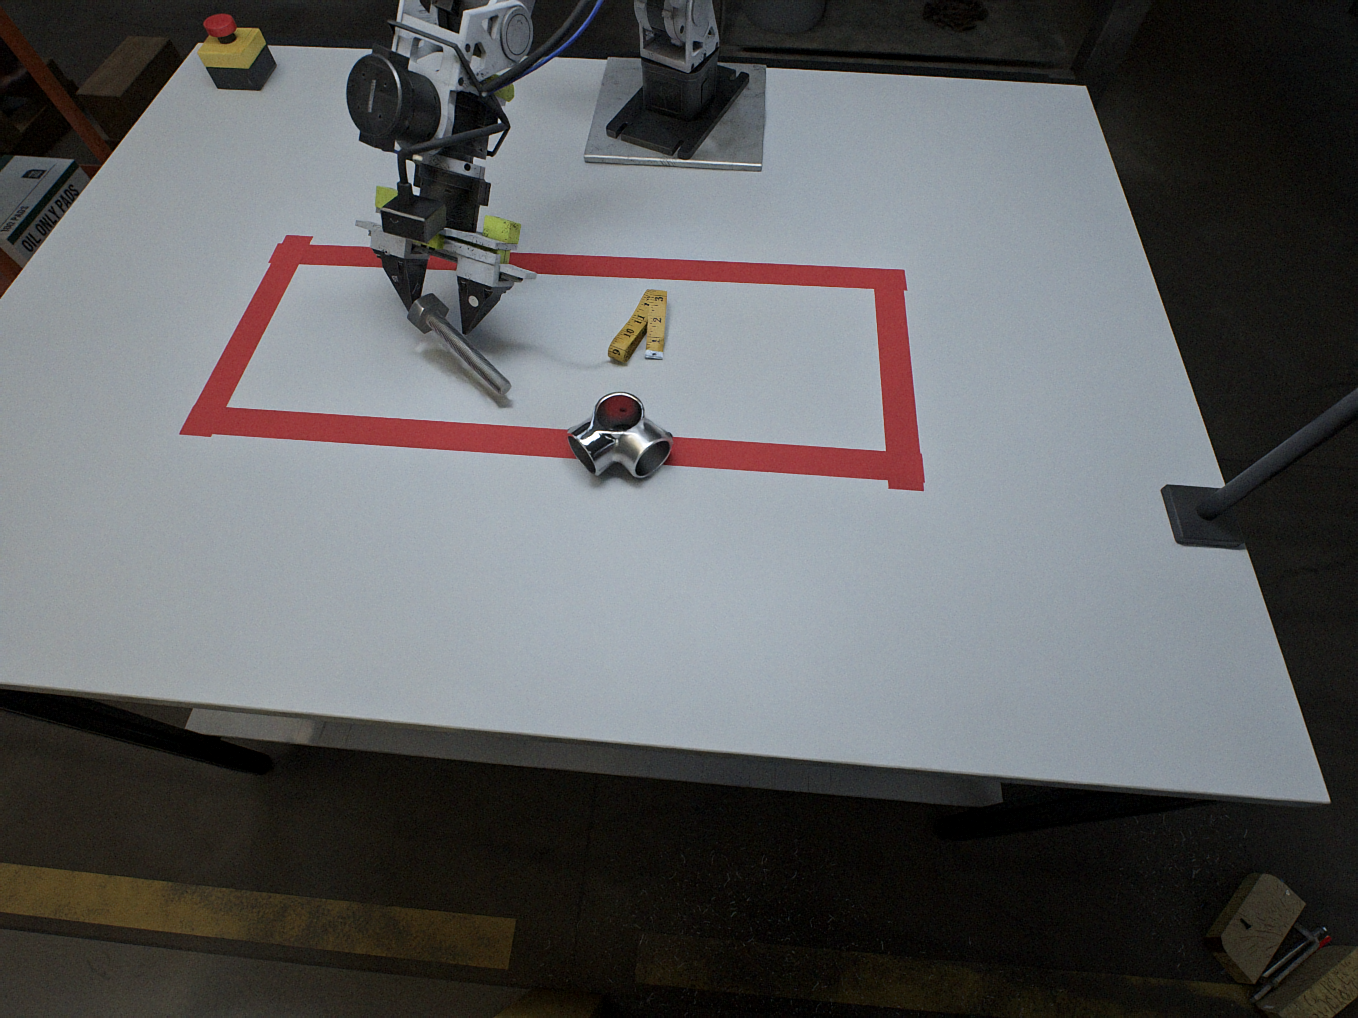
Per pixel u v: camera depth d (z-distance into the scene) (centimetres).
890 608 62.3
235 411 72.8
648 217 87.5
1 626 61.3
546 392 74.0
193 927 120.7
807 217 87.6
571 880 124.6
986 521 66.6
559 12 268.4
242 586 63.2
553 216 87.6
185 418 72.4
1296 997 109.8
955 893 123.6
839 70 104.1
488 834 128.2
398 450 70.4
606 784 132.5
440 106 59.2
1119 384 74.7
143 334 78.0
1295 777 55.3
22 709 82.6
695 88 90.1
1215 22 267.2
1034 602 62.6
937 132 96.3
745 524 66.4
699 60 88.5
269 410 72.8
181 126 96.9
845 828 128.8
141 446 70.6
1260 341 187.1
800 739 56.8
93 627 61.3
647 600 62.6
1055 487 68.4
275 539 65.5
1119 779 55.3
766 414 72.7
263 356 76.4
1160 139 230.4
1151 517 66.8
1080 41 259.6
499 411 72.8
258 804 130.5
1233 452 169.5
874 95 100.5
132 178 91.4
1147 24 266.0
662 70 89.1
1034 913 122.1
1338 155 227.0
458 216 66.3
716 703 58.2
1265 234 207.9
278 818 129.4
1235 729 57.1
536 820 129.4
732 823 129.2
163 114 98.4
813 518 66.7
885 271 82.9
